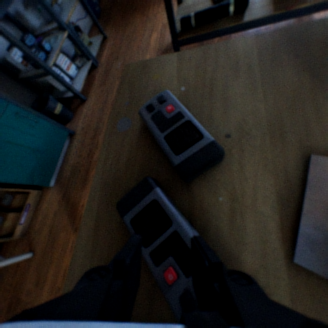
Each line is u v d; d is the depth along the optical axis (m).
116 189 0.181
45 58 1.348
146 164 0.179
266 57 0.174
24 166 1.140
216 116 0.170
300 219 0.112
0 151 1.004
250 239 0.122
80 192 1.277
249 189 0.134
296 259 0.106
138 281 0.084
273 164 0.134
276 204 0.124
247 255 0.119
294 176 0.126
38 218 1.337
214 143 0.134
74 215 1.215
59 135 1.404
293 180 0.126
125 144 0.201
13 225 1.260
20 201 1.347
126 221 0.137
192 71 0.205
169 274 0.110
